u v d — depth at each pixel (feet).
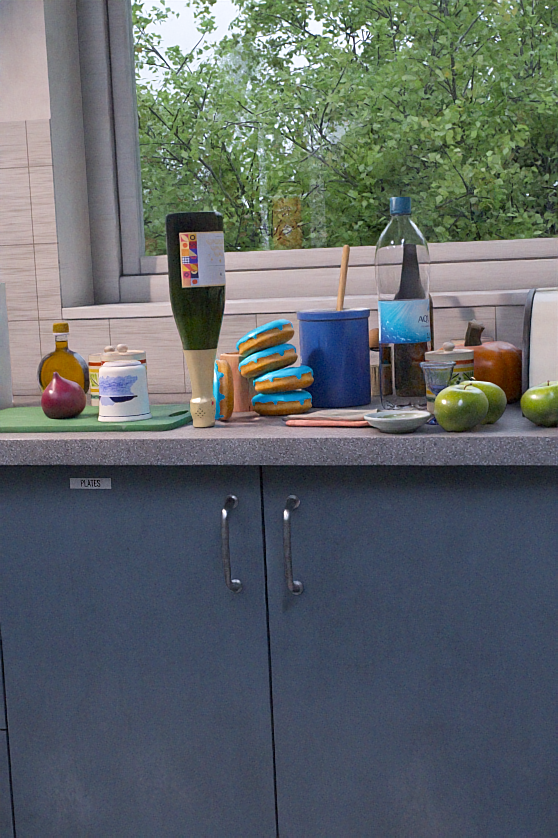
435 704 6.189
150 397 8.161
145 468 6.422
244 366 6.929
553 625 5.990
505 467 5.953
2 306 7.728
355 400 7.170
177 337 8.286
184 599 6.459
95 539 6.544
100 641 6.612
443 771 6.222
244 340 6.892
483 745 6.153
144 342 8.349
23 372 8.601
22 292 8.528
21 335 8.570
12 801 6.891
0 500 6.657
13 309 8.561
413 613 6.159
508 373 6.891
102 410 6.695
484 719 6.135
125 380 6.634
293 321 8.071
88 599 6.599
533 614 6.008
